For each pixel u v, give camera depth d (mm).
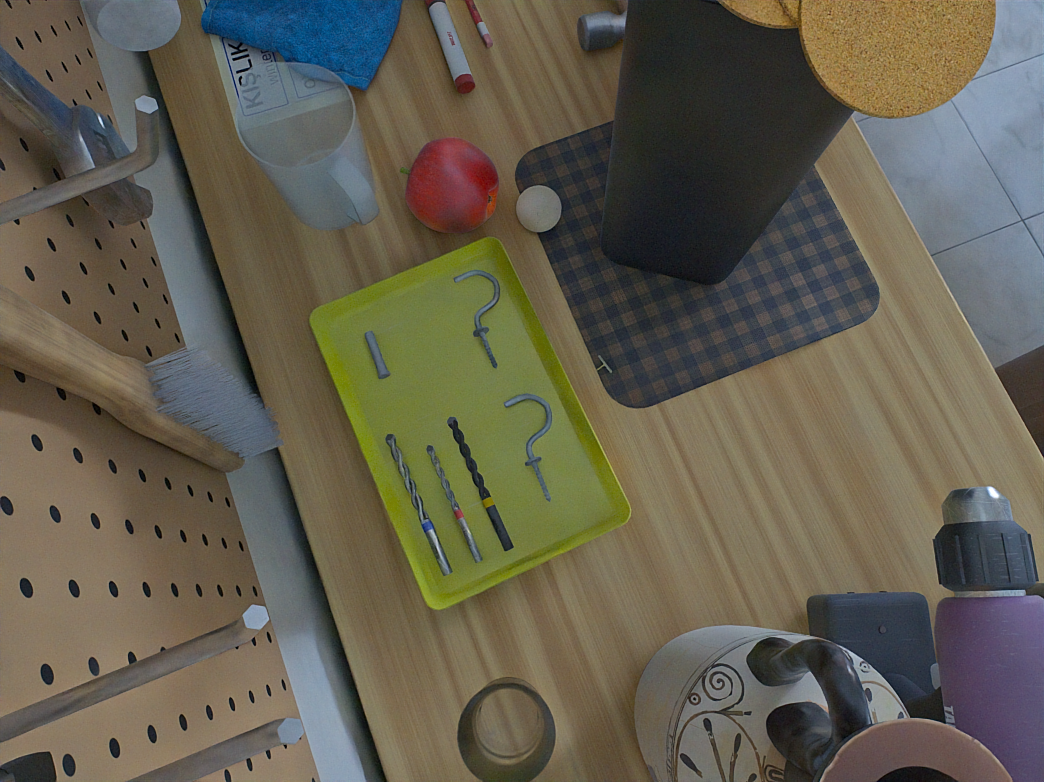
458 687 600
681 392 655
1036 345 1596
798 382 660
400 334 664
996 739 396
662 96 451
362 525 628
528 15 744
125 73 681
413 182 631
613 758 589
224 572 394
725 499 636
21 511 244
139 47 552
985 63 1755
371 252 685
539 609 614
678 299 675
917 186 1680
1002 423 653
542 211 653
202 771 164
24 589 231
